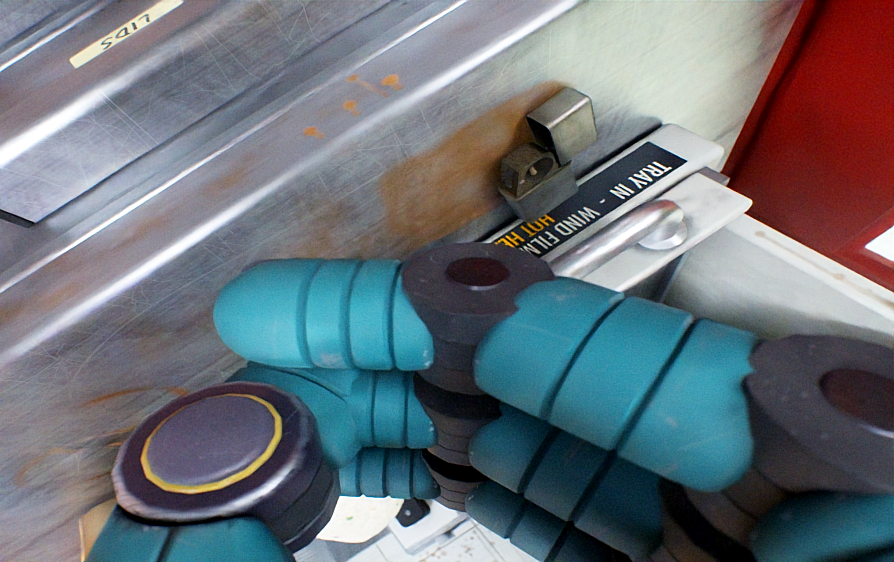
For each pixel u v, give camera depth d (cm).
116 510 7.7
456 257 8.4
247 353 8.1
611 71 22.0
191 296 19.1
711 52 25.5
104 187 19.9
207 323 21.1
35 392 18.7
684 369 5.9
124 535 7.0
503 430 9.2
